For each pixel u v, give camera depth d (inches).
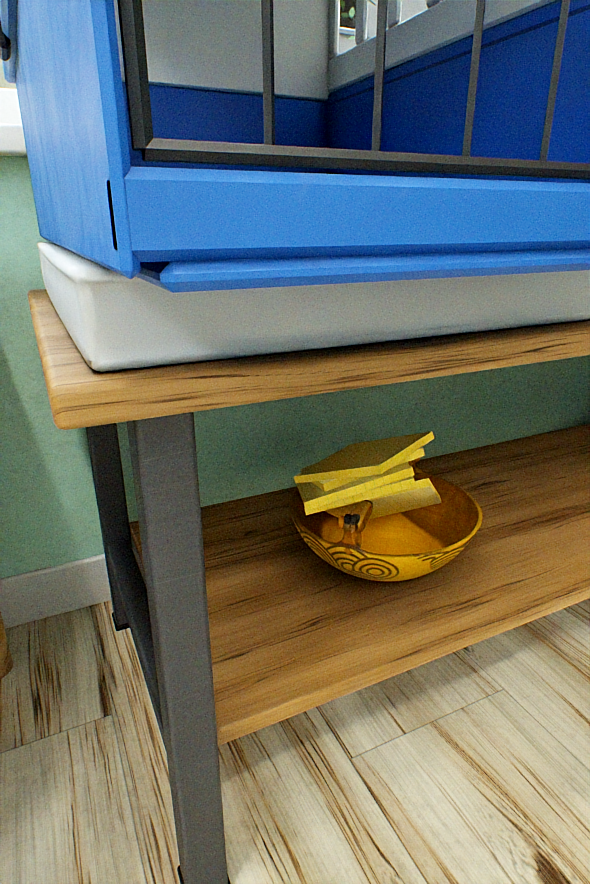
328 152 6.01
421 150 19.28
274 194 5.79
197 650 12.84
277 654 17.70
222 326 10.27
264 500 27.50
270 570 21.97
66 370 9.90
